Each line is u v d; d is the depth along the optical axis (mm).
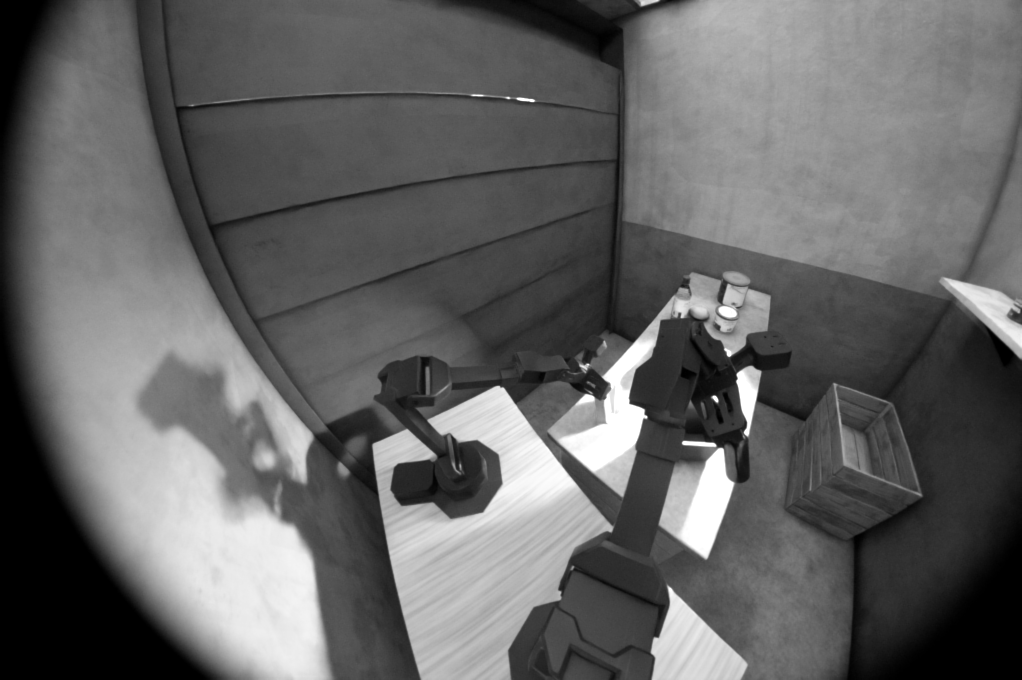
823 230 952
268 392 484
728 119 1167
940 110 482
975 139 407
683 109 1329
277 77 435
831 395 842
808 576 447
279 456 392
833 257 935
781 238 1117
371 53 589
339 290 686
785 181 1042
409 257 853
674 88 1325
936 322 594
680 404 224
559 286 1570
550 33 1250
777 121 994
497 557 342
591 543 164
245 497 231
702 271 1504
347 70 558
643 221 1741
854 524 482
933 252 593
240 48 351
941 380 481
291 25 417
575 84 1242
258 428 372
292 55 444
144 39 191
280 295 552
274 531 241
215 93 340
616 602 120
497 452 586
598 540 164
